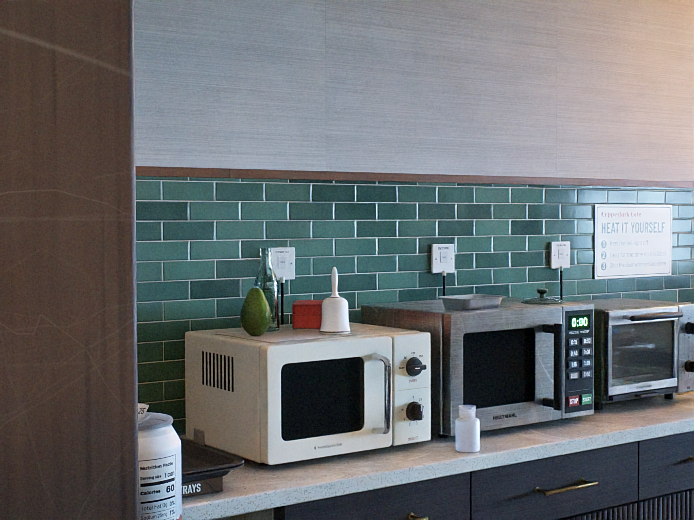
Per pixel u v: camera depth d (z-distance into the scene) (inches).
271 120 116.24
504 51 135.66
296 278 118.17
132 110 8.55
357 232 122.76
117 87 8.47
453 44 130.78
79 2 8.27
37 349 8.15
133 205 8.58
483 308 109.64
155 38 108.16
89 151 8.35
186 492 85.48
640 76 150.67
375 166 124.48
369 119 123.80
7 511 8.06
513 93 136.75
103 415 8.47
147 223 107.77
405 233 126.79
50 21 8.14
